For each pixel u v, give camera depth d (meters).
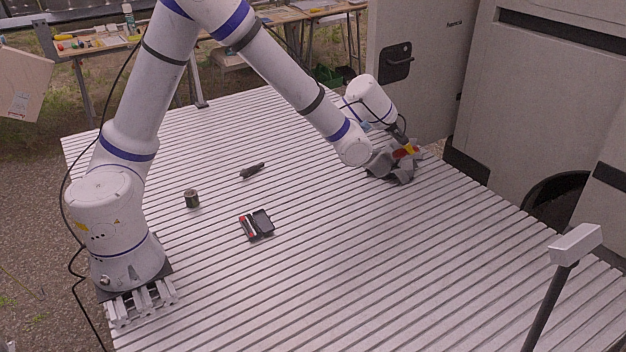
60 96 4.361
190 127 1.986
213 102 2.208
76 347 2.070
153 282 1.235
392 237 1.382
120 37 3.237
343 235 1.381
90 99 3.909
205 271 1.266
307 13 3.927
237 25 0.929
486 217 1.446
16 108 3.318
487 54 2.164
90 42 3.177
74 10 3.934
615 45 1.702
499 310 1.139
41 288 2.310
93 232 1.054
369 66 2.055
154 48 1.051
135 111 1.123
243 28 0.938
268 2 5.171
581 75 1.806
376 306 1.155
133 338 1.088
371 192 1.563
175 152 1.811
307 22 4.737
